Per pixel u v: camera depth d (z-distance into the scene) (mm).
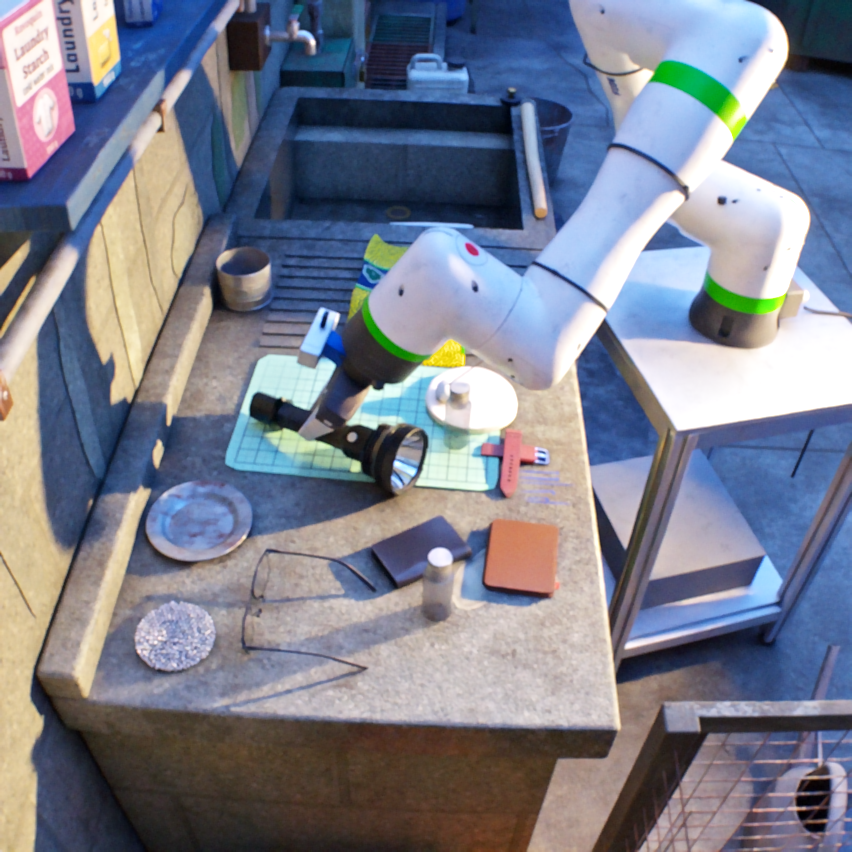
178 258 1400
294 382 1324
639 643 1738
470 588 1075
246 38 1589
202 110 1474
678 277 1599
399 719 946
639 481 1899
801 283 1613
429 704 961
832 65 4629
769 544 2118
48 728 944
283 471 1195
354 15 2302
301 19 2305
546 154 3173
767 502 2217
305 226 1645
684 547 1773
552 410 1311
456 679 985
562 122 3274
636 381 1422
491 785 1087
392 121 2121
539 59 4303
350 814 1160
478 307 992
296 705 951
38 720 917
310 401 1296
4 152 638
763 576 1855
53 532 960
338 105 2093
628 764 1697
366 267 1514
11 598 853
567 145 3596
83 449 1044
